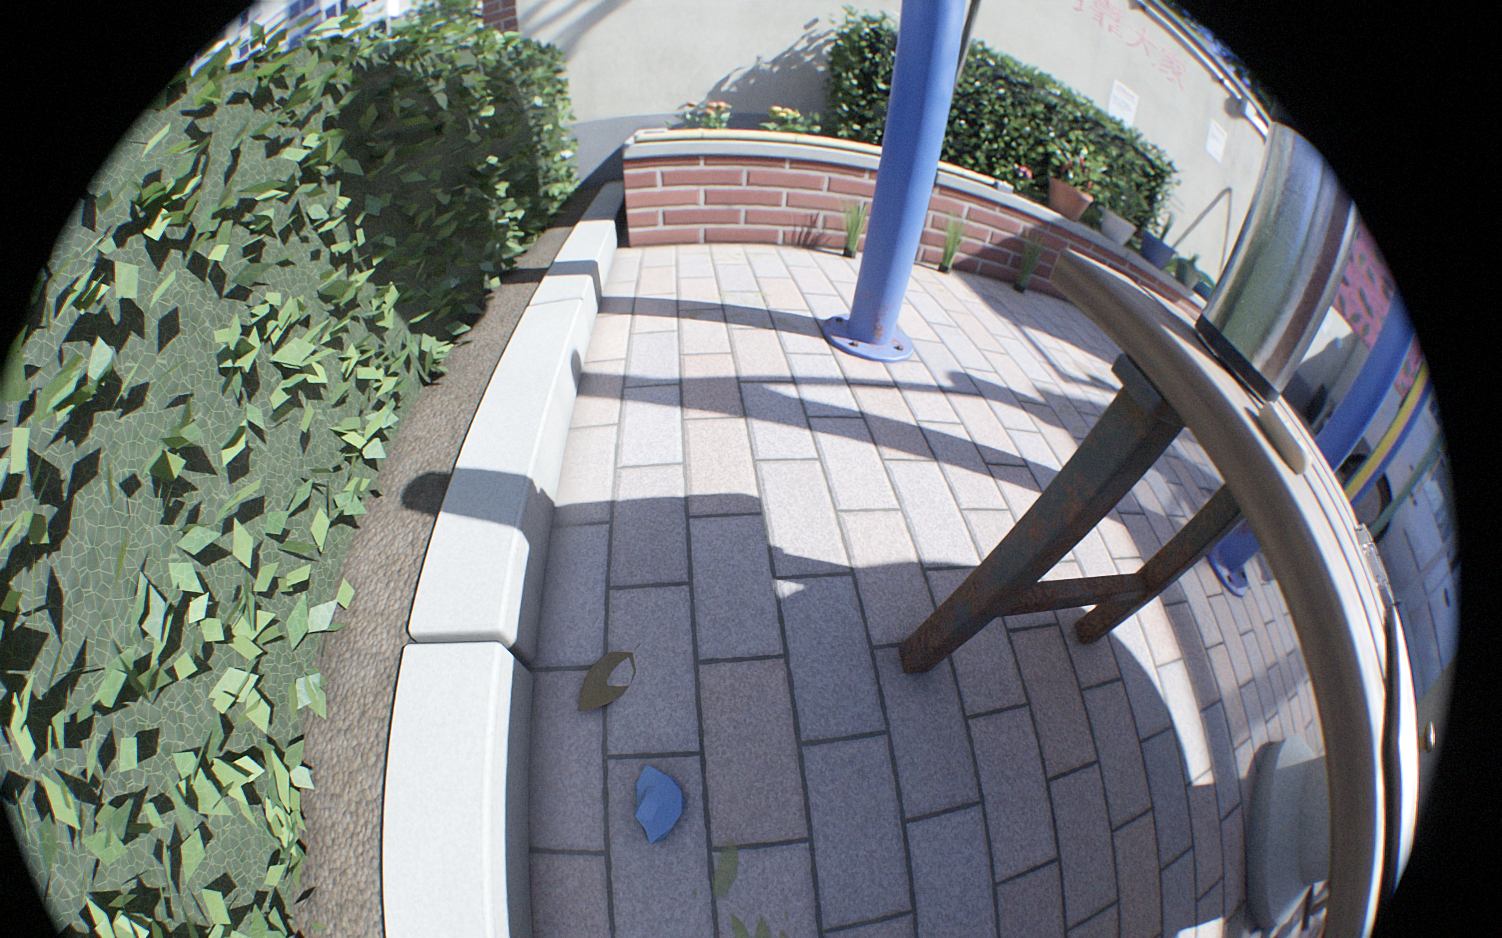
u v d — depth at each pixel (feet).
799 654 1.640
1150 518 2.078
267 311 0.781
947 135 3.361
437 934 0.842
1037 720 1.488
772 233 3.637
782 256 3.591
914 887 1.211
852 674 1.602
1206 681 1.508
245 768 0.742
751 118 3.956
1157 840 1.150
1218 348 0.409
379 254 1.322
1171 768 1.308
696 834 1.322
